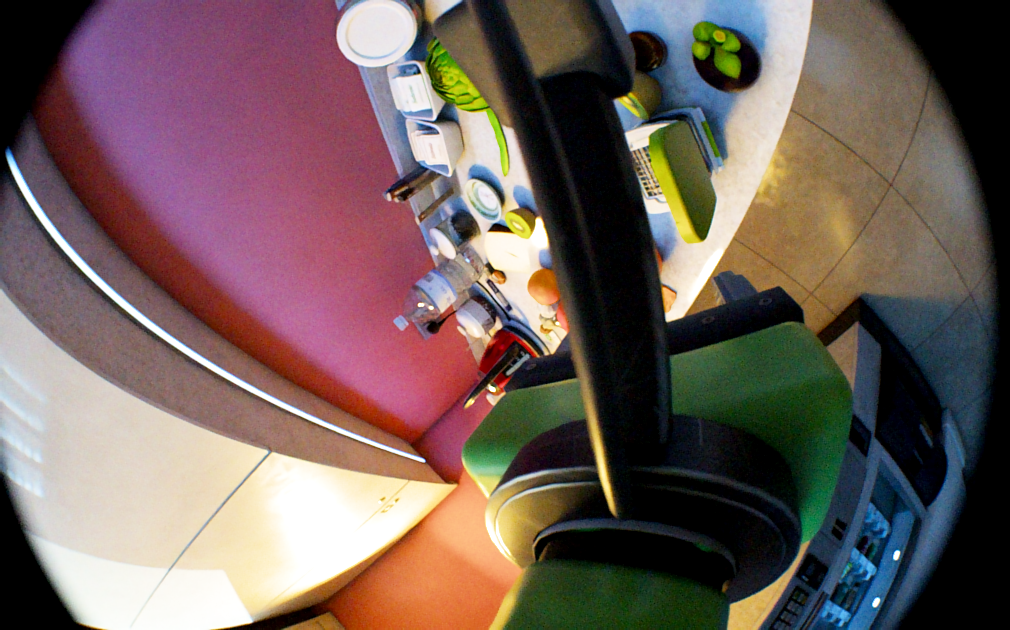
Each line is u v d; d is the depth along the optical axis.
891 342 0.466
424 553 1.201
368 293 0.758
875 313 0.546
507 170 0.464
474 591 1.080
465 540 1.222
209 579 0.312
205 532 0.280
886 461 0.308
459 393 1.560
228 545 0.334
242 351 0.539
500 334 0.917
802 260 0.772
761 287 1.010
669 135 0.147
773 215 0.782
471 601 1.052
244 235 0.435
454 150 0.475
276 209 0.460
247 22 0.210
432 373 1.238
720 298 0.102
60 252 0.093
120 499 0.139
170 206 0.294
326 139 0.455
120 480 0.141
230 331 0.500
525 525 0.053
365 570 1.160
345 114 0.450
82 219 0.143
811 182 0.578
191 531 0.253
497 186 0.525
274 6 0.220
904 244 0.328
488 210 0.586
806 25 0.062
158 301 0.310
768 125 0.159
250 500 0.343
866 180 0.380
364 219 0.627
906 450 0.260
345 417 0.887
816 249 0.694
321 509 0.523
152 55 0.123
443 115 0.470
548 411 0.074
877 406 0.405
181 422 0.209
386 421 1.174
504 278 0.756
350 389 0.904
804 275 0.795
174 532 0.224
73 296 0.113
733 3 0.097
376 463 0.777
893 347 0.454
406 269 0.814
